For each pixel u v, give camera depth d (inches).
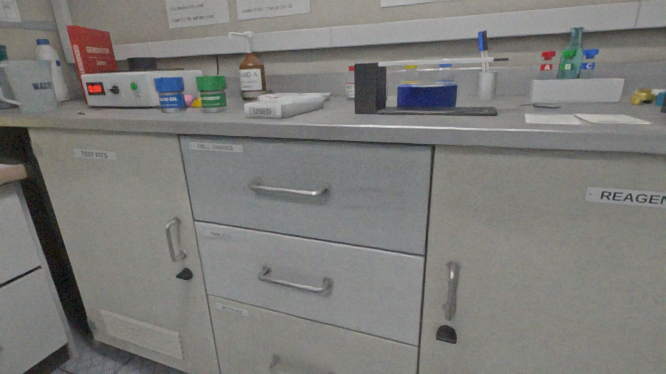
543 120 22.96
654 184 20.10
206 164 32.20
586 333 24.25
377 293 29.71
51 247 65.66
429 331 28.98
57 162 40.55
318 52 47.85
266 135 27.64
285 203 30.28
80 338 55.79
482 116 26.09
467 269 26.00
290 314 34.66
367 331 31.43
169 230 34.90
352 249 29.22
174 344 43.38
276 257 32.66
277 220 31.21
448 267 26.38
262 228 32.16
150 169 35.16
